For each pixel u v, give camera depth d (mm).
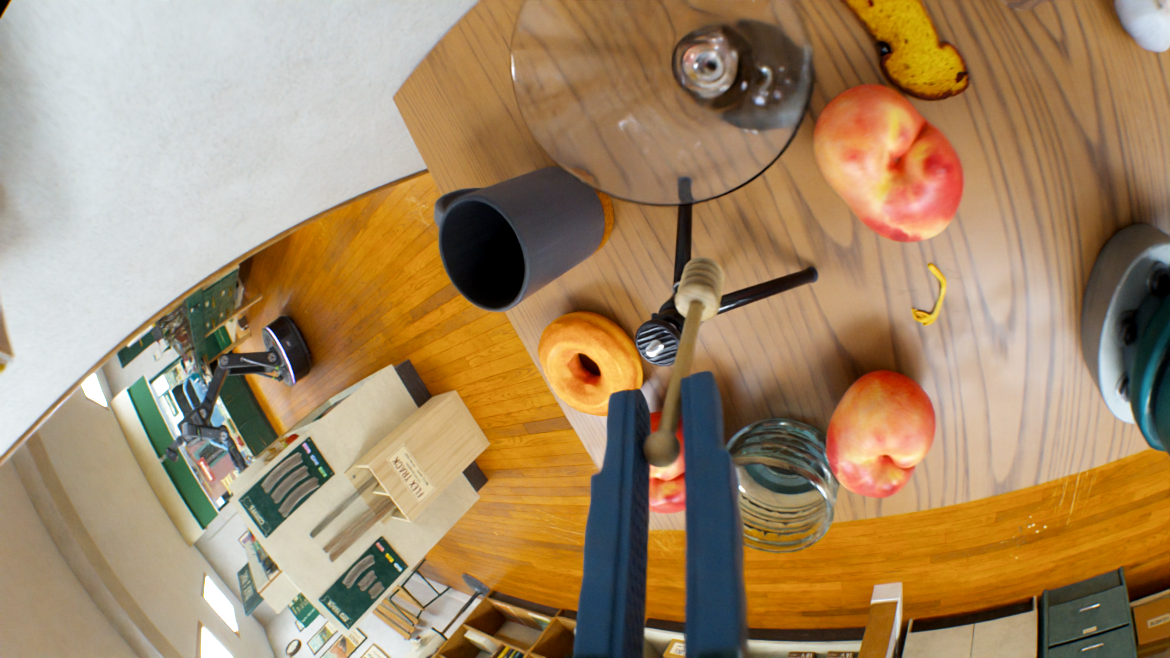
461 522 2920
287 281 2617
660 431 155
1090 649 533
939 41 163
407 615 3901
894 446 256
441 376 2064
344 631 1531
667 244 356
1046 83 124
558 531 2278
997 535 1020
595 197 338
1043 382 226
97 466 1869
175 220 281
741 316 356
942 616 1307
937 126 200
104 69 66
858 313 303
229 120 233
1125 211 119
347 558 1669
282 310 2936
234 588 4721
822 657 1660
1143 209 104
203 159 246
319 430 1718
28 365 132
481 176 407
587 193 332
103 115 90
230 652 2524
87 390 2339
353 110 400
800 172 274
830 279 303
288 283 2621
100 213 152
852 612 1560
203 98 177
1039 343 218
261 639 4126
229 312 2441
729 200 312
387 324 2099
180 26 97
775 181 287
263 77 220
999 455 276
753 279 335
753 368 375
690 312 201
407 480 1782
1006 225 201
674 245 354
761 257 323
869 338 307
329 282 2244
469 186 420
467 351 1861
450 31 329
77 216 123
